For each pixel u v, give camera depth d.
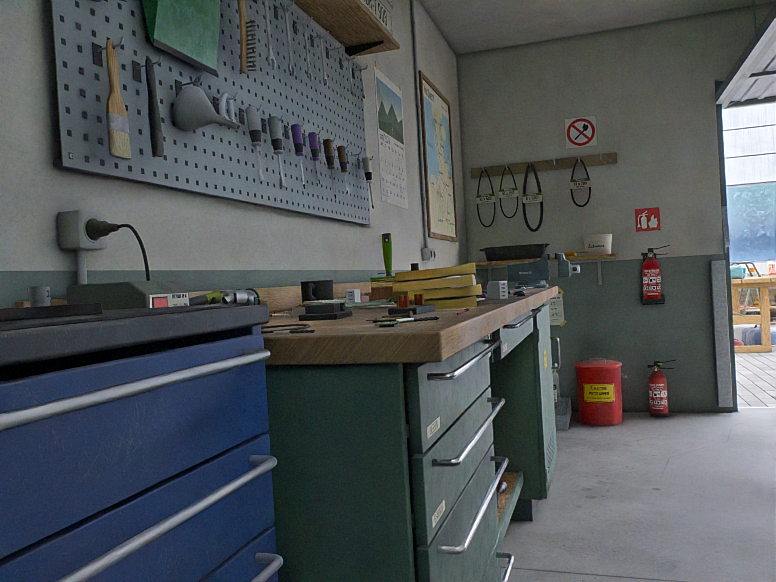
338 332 0.917
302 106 2.088
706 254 4.226
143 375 0.623
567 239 4.490
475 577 1.178
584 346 4.477
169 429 0.655
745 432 3.703
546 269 2.892
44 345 0.522
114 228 1.148
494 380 2.579
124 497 0.590
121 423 0.591
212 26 1.525
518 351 2.547
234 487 0.691
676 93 4.252
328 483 0.910
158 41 1.354
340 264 2.394
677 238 4.276
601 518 2.551
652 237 4.323
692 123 4.228
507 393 2.565
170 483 0.653
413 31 3.526
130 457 0.600
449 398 1.057
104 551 0.564
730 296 4.226
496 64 4.604
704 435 3.690
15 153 1.075
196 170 1.515
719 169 4.224
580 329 4.481
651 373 4.253
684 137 4.245
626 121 4.351
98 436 0.564
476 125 4.660
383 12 3.052
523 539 2.393
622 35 4.343
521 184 4.575
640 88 4.319
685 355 4.282
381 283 2.149
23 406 0.493
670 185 4.280
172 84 1.445
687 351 4.278
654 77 4.290
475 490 1.219
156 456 0.635
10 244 1.056
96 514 0.570
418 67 3.638
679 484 2.892
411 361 0.847
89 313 0.668
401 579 0.881
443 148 4.096
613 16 4.133
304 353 0.894
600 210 4.418
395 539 0.882
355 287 2.455
